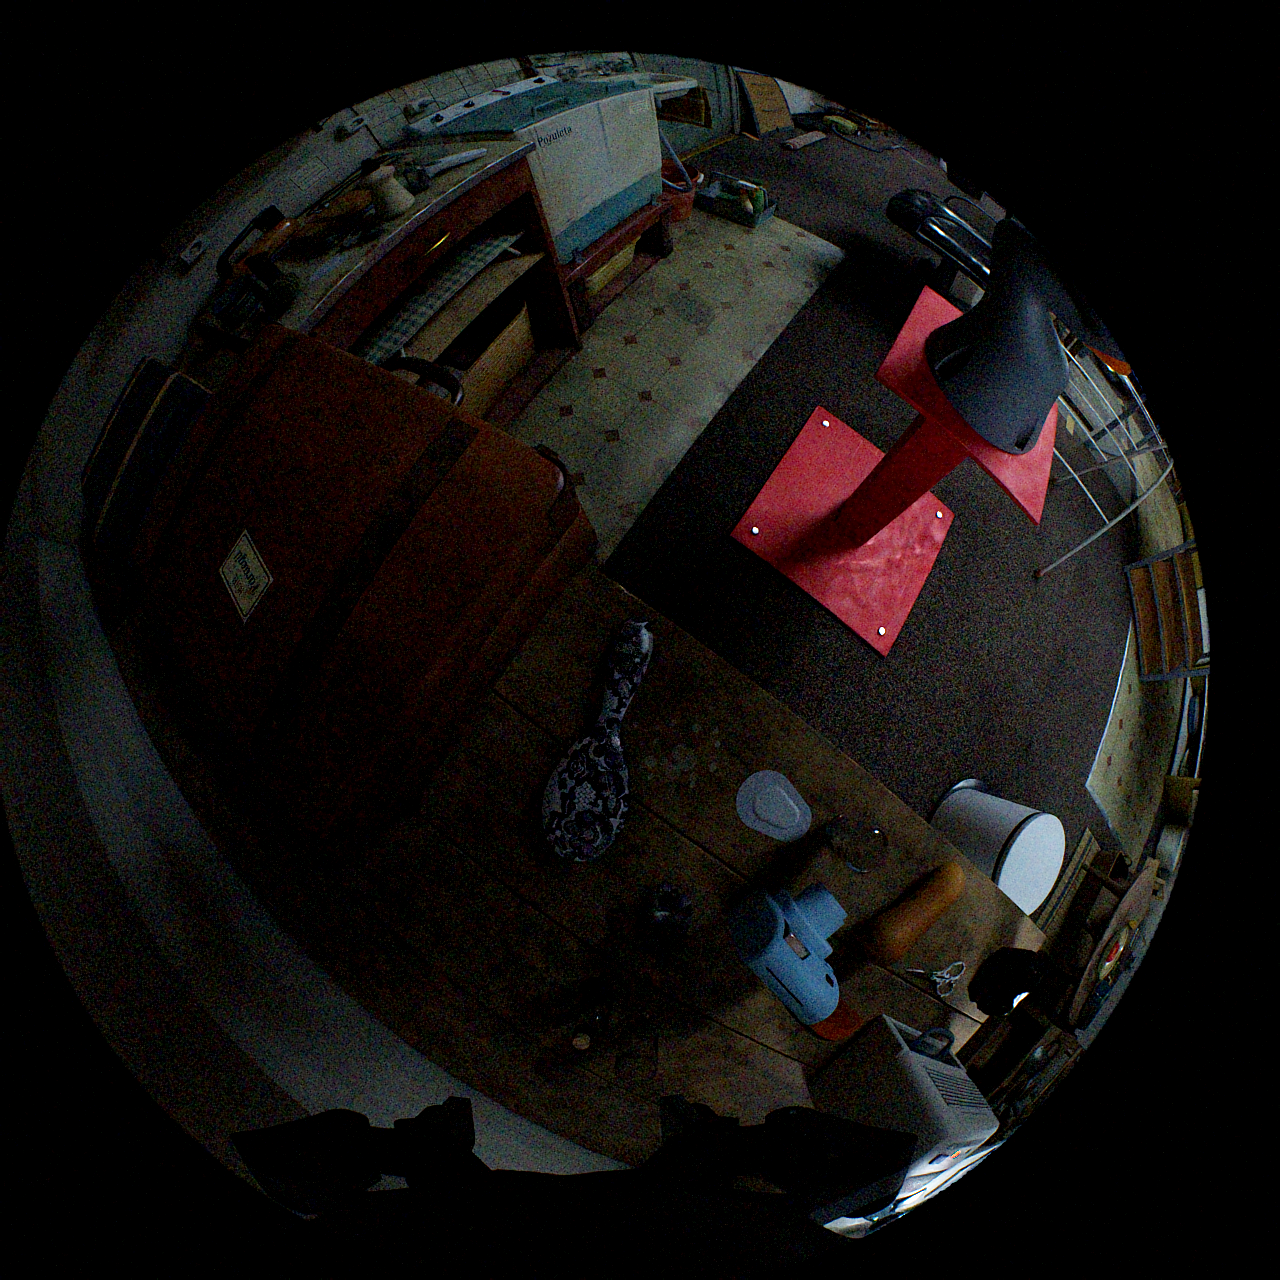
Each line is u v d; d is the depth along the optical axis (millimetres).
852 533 1225
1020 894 745
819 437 1266
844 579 1244
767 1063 435
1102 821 1056
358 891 503
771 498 1278
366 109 325
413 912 493
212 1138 85
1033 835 751
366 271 564
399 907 495
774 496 1277
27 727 212
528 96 534
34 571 387
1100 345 158
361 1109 339
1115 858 881
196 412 475
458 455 345
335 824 348
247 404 386
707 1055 445
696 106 772
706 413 1319
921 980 417
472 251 848
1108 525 743
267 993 403
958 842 993
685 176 974
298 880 514
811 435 1269
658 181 977
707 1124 92
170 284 429
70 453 453
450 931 487
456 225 633
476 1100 461
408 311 855
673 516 1321
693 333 1335
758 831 454
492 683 474
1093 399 1075
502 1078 472
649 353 1348
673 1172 56
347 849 506
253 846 526
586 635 482
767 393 1302
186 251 367
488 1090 473
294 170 429
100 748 440
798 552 1263
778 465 1278
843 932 436
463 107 515
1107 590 1094
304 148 355
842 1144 57
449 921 487
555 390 1378
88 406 432
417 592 345
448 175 536
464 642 357
